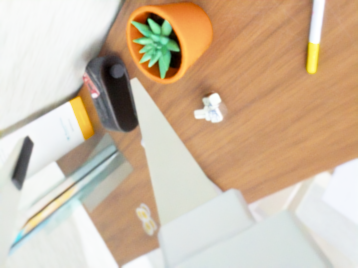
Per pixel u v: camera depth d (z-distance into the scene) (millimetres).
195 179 99
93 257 1655
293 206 1021
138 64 487
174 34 455
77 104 814
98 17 611
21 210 1651
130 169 764
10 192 148
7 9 425
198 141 580
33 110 758
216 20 473
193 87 546
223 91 506
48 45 568
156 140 124
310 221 1377
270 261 63
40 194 1718
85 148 887
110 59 631
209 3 472
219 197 87
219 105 500
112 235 929
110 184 852
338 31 372
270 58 436
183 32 415
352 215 966
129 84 179
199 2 483
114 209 877
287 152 466
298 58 411
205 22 463
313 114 422
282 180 487
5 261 128
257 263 63
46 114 839
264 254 64
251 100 477
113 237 929
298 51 408
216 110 497
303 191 1067
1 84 567
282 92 440
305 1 384
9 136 707
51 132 762
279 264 62
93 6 566
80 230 1696
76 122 804
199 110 532
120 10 651
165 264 80
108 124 639
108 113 627
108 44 671
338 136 411
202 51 463
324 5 373
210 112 506
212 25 480
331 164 429
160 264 1753
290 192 649
